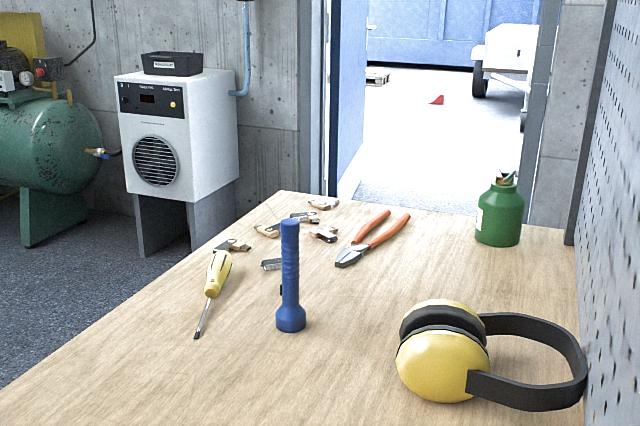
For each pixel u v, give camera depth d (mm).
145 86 2568
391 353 709
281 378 660
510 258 964
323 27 2800
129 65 3110
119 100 2641
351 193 3728
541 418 606
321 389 643
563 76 2398
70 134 2852
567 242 1013
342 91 3090
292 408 614
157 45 3010
